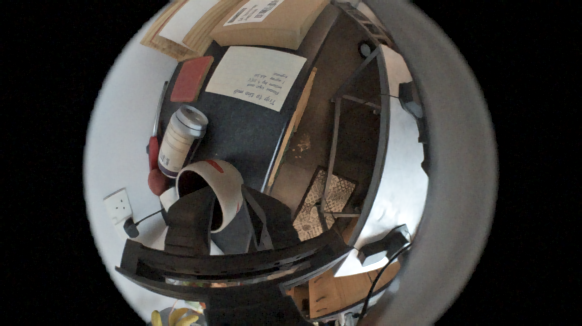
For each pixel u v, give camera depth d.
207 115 0.154
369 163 1.042
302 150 1.046
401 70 0.178
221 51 0.118
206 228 0.075
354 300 0.482
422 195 0.290
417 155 0.253
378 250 0.313
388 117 0.244
